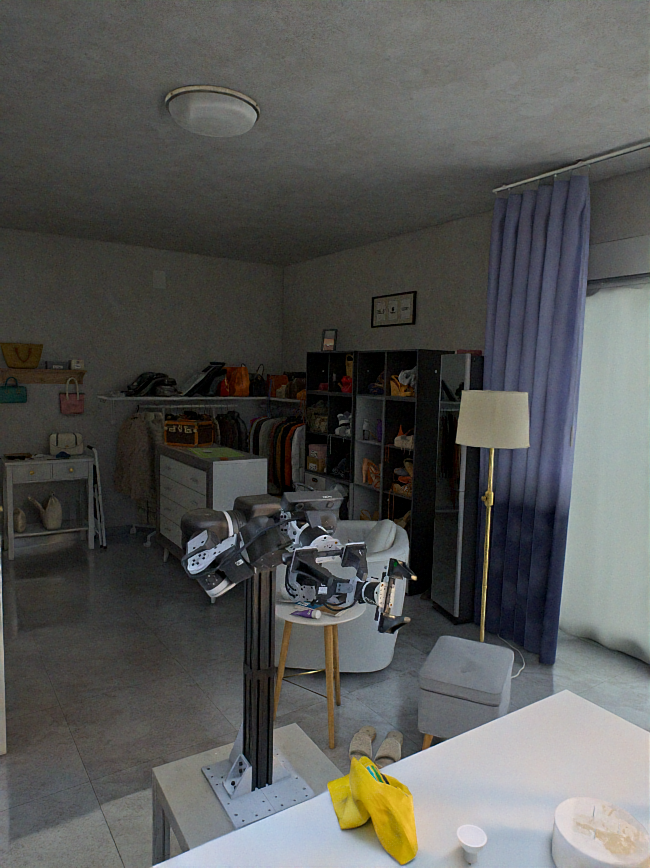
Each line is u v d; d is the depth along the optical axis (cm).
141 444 516.9
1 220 467.6
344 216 429.9
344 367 502.8
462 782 120.5
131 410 561.4
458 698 234.0
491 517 361.7
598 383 347.0
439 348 448.7
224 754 170.0
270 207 411.4
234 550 117.4
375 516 481.8
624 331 329.7
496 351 350.5
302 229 471.8
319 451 514.3
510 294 344.3
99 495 511.6
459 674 239.4
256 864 99.1
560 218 315.1
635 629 337.1
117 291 544.2
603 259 338.5
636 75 221.8
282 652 264.8
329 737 250.0
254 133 284.7
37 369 498.5
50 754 241.8
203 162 326.0
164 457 466.6
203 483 399.8
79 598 406.2
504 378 350.6
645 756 130.4
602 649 349.2
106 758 240.2
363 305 524.3
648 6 180.9
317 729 263.4
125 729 259.9
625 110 250.6
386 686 301.4
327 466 502.6
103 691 290.0
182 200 399.9
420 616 390.5
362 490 479.8
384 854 101.9
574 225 307.6
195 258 582.1
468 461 369.7
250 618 150.9
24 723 262.3
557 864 99.4
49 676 302.8
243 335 618.3
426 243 456.6
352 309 537.9
